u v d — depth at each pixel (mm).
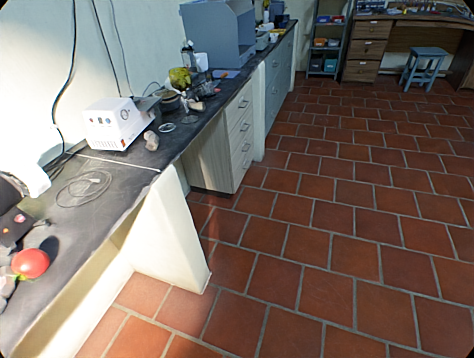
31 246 545
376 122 2373
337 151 2060
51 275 485
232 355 1014
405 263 1258
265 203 1665
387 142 2102
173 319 1140
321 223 1499
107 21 921
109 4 915
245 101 1462
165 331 1102
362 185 1724
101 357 1041
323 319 1091
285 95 2804
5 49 637
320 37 3320
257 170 1944
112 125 772
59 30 764
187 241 966
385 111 2530
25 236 569
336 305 1131
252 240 1445
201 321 1124
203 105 1010
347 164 1915
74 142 886
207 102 1088
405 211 1517
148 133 834
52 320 923
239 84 1252
